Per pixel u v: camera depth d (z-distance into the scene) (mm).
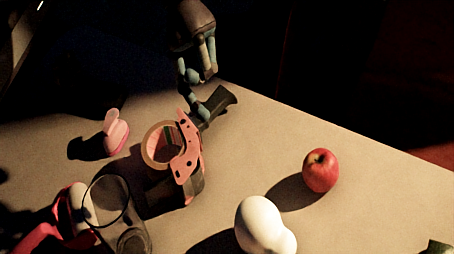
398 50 1523
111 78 1435
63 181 1309
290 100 2245
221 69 1787
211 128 1282
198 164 1173
